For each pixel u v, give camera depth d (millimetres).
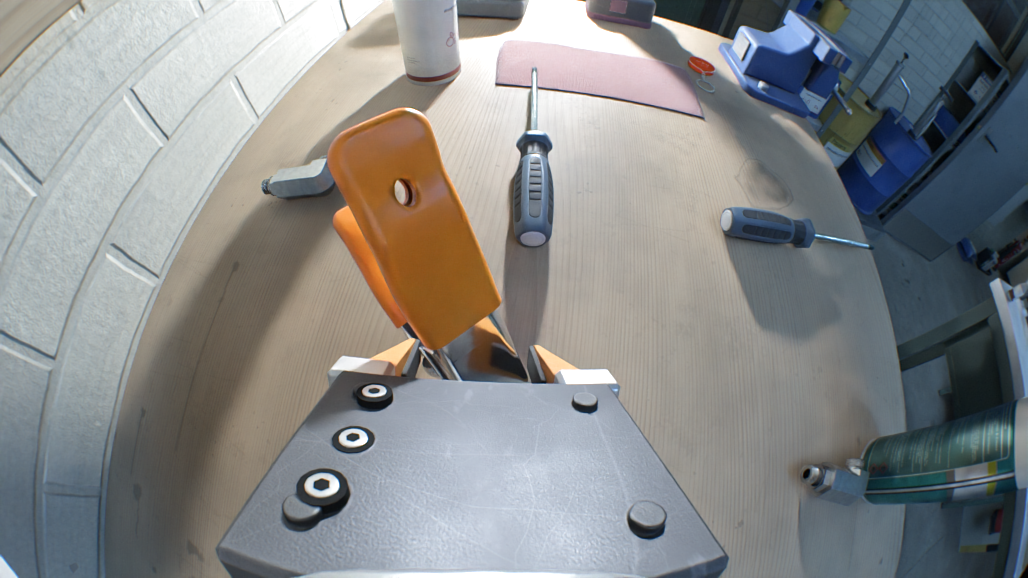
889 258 1350
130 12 111
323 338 209
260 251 239
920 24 568
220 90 249
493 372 125
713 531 151
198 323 206
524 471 52
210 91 236
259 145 302
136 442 151
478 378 121
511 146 295
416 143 87
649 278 236
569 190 272
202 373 188
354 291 226
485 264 112
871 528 126
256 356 199
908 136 897
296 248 241
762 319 221
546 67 361
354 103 329
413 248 93
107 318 159
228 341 202
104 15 89
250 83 288
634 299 228
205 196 267
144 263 200
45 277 96
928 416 857
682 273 238
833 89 352
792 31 326
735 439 180
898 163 1020
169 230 226
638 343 213
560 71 358
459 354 114
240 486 155
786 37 334
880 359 199
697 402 193
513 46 387
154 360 187
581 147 297
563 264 239
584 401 73
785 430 179
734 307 225
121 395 167
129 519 116
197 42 196
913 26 605
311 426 55
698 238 254
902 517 120
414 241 93
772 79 372
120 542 101
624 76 361
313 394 190
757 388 196
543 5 477
